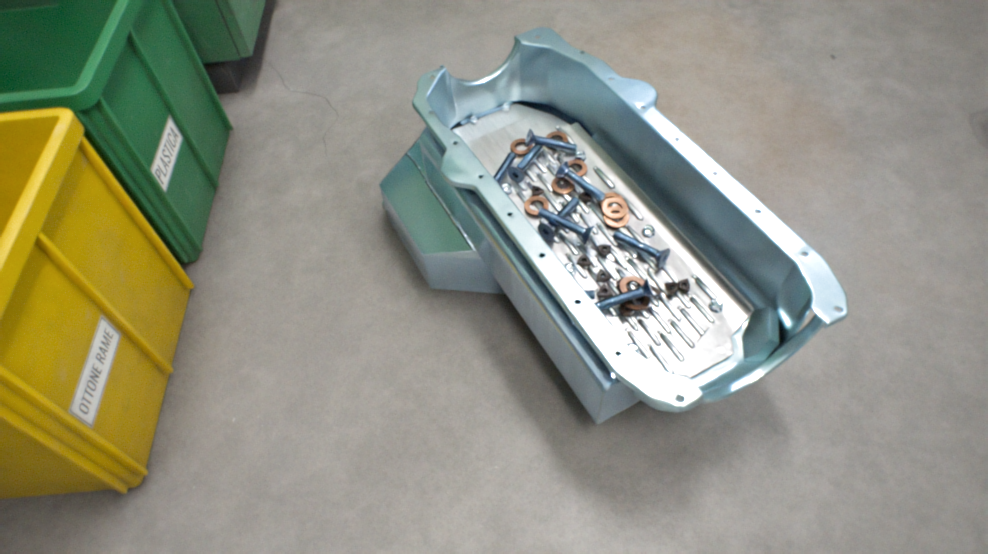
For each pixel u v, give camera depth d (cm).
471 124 90.5
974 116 97.7
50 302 60.1
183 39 92.1
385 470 71.5
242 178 100.6
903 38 109.9
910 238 85.2
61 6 88.3
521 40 85.0
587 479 69.4
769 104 102.4
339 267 88.9
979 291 79.8
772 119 100.3
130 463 68.8
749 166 94.8
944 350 75.4
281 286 87.6
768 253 64.3
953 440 69.2
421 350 80.2
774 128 99.1
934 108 99.3
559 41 84.3
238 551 67.5
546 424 73.4
